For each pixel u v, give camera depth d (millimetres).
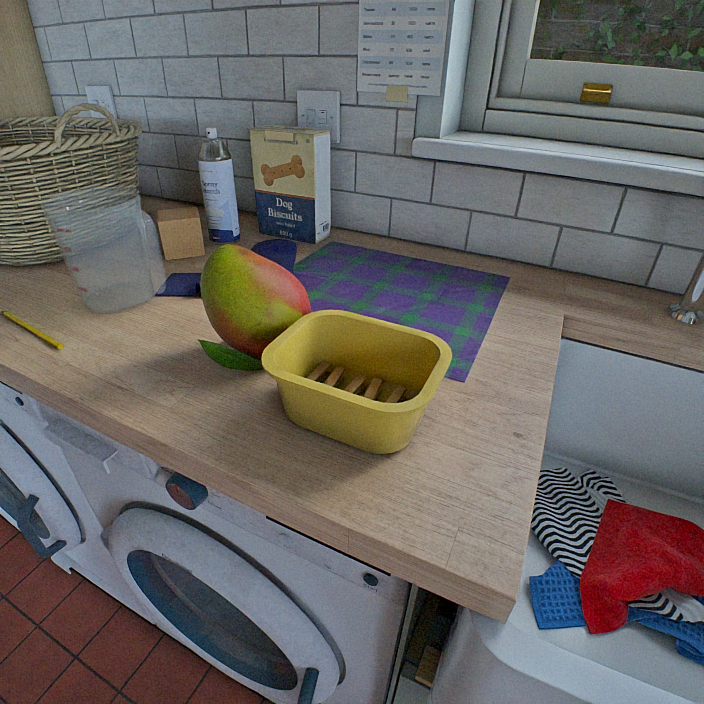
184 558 563
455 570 304
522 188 709
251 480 366
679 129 682
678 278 668
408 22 657
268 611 547
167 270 716
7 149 586
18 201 637
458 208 772
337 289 666
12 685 947
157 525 595
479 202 749
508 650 295
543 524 604
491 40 732
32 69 1011
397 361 454
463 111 809
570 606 528
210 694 962
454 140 723
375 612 494
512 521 337
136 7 843
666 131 686
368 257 774
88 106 638
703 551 552
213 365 500
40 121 928
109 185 741
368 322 450
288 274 479
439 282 695
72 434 597
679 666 470
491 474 376
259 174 798
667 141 692
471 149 689
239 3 753
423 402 347
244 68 812
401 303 633
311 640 565
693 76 655
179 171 1008
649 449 663
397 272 722
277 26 746
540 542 608
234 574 551
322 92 763
